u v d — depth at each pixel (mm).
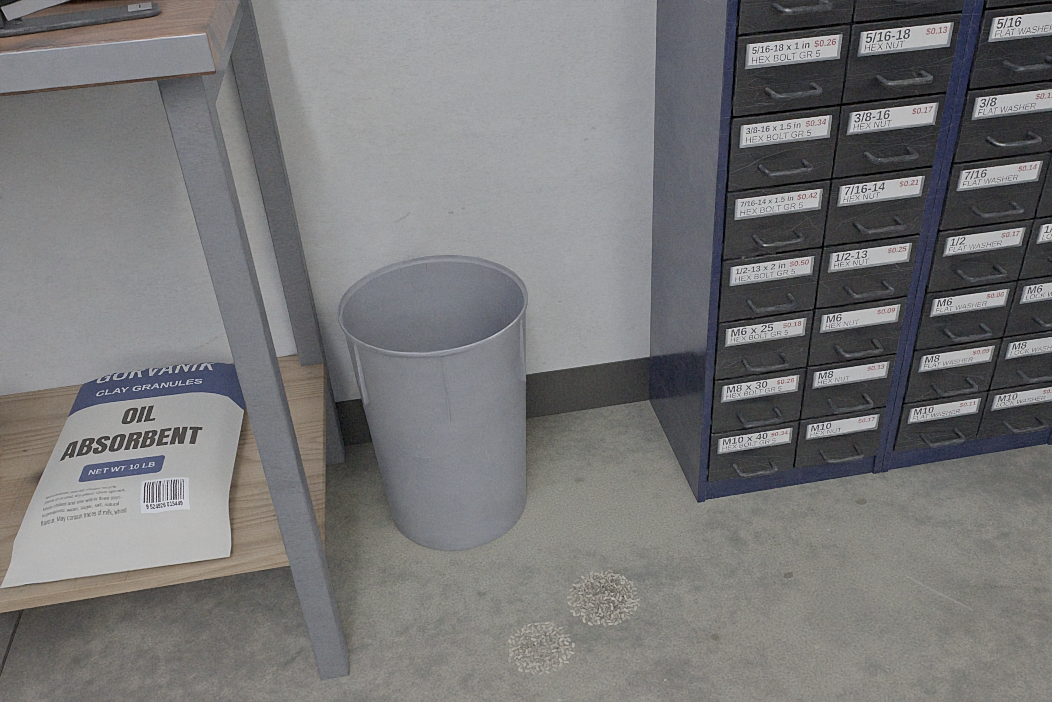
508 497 1512
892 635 1343
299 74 1388
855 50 1195
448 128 1471
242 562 1226
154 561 1215
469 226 1568
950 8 1186
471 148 1495
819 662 1312
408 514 1504
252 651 1380
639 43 1451
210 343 1602
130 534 1225
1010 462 1628
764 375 1456
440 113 1456
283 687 1325
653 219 1608
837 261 1363
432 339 1584
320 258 1552
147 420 1361
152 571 1221
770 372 1591
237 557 1233
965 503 1552
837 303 1405
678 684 1295
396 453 1424
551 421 1790
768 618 1379
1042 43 1234
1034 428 1578
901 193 1320
